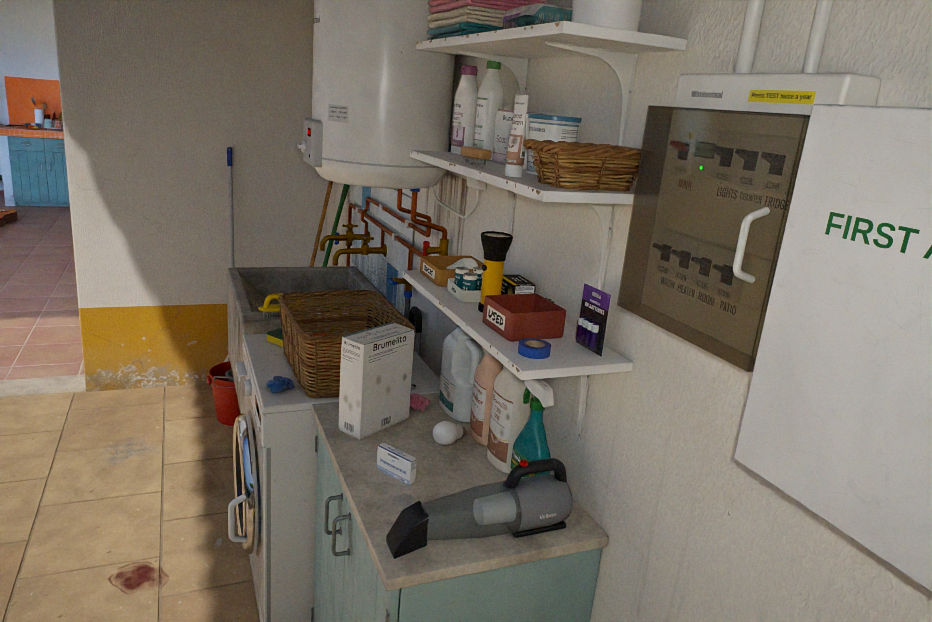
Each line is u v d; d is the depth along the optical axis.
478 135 1.615
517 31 1.178
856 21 0.855
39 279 5.588
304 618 2.106
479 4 1.441
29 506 2.710
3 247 6.454
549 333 1.383
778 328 0.796
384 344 1.679
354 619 1.537
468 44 1.393
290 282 3.174
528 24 1.225
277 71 3.601
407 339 1.746
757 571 1.037
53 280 5.595
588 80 1.411
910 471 0.657
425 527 1.273
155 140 3.480
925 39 0.777
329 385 1.998
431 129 1.911
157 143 3.487
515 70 1.633
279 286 3.160
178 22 3.361
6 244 6.569
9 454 3.057
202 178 3.619
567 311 1.521
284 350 2.256
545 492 1.359
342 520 1.618
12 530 2.562
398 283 2.471
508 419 1.560
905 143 0.650
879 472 0.686
